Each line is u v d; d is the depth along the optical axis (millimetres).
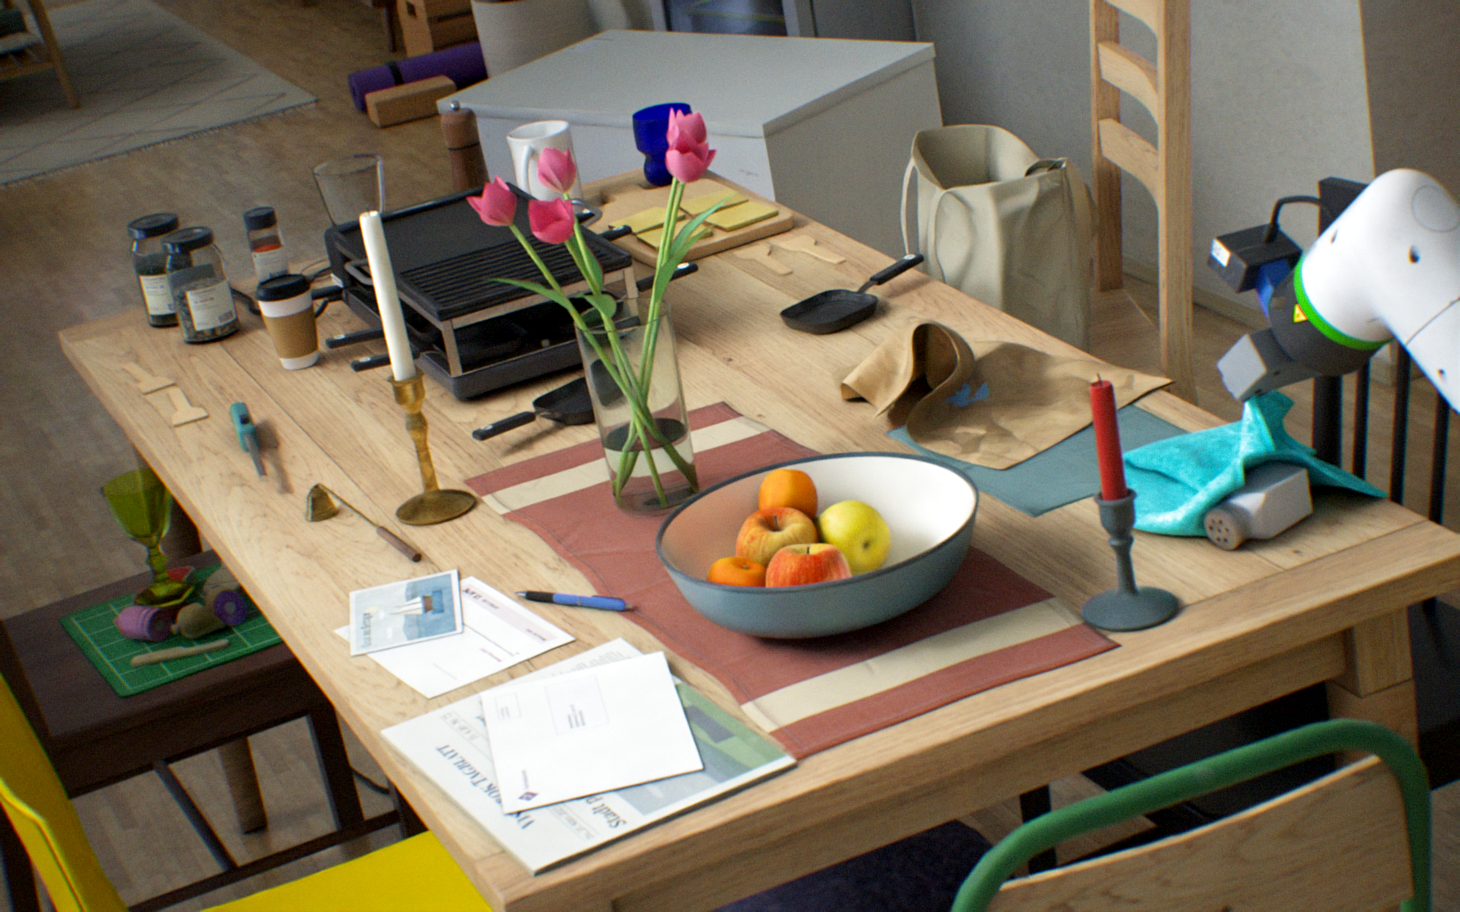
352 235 3471
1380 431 4531
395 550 2803
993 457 2759
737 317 3290
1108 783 2837
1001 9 5611
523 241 2695
